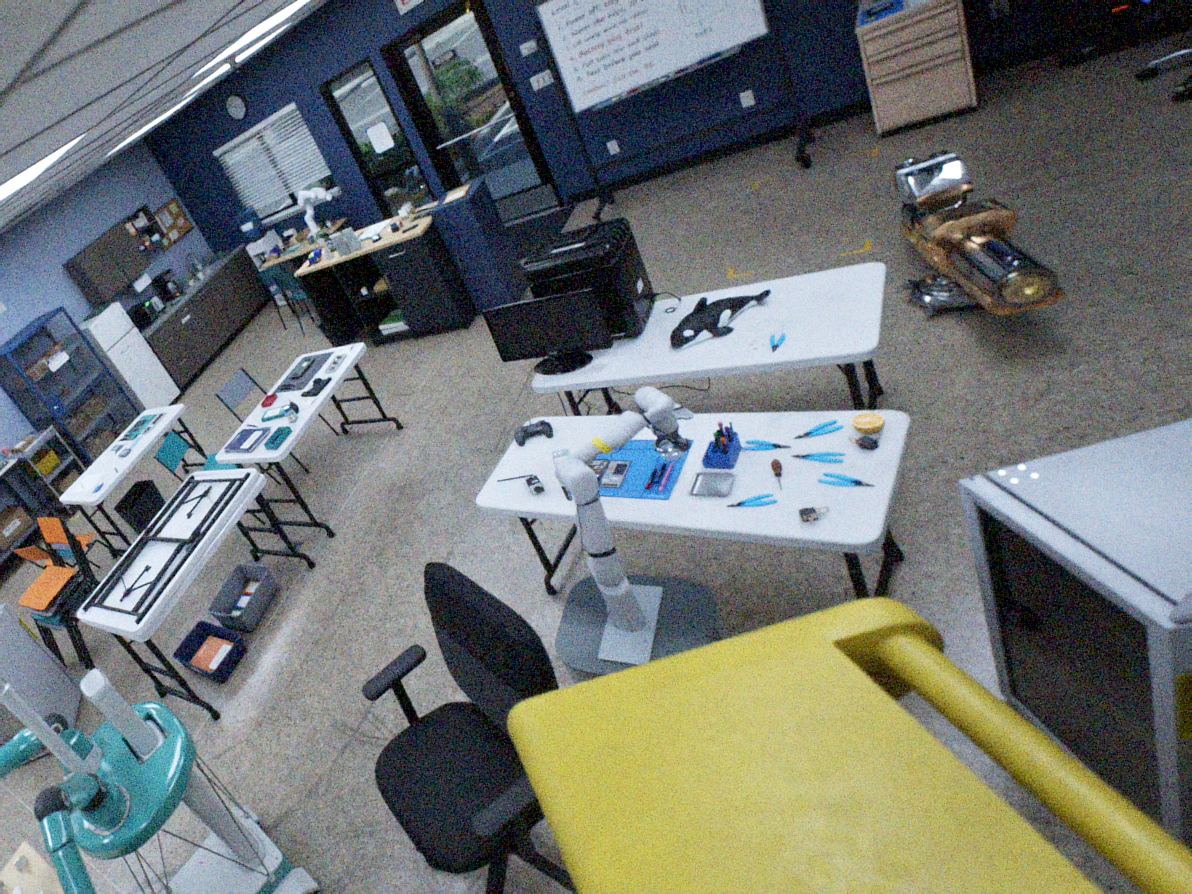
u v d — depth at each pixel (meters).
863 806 0.930
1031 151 3.519
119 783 2.237
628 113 5.526
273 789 3.001
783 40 4.715
